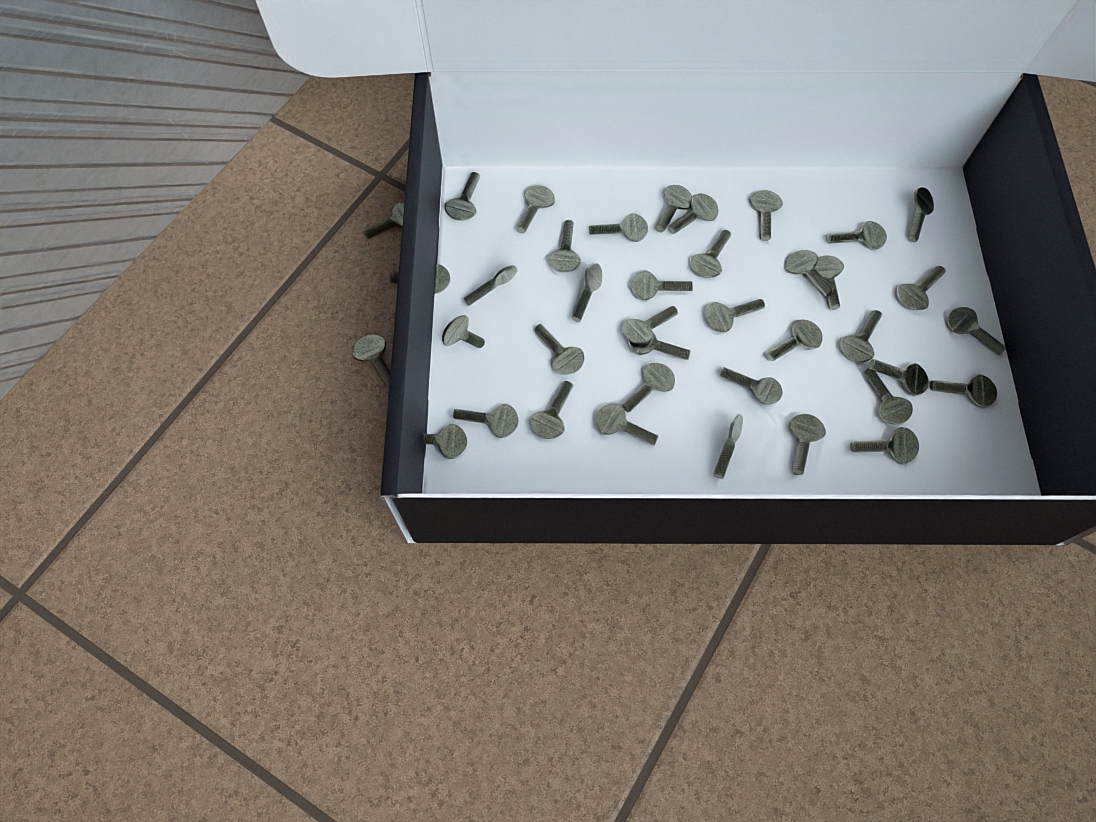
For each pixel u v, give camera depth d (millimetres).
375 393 469
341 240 510
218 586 427
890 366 462
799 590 425
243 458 454
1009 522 397
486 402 465
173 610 422
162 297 494
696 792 389
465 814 385
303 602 424
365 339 478
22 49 380
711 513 386
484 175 526
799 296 491
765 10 419
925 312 487
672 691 406
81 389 471
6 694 407
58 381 473
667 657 413
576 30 432
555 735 399
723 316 481
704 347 478
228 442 458
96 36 409
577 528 409
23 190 415
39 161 415
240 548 435
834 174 526
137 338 483
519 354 477
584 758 395
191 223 515
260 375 474
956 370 472
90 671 411
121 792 389
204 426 462
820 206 517
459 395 467
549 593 425
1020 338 463
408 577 429
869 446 448
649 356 476
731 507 378
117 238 483
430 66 455
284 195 523
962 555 432
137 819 385
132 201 480
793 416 461
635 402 458
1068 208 423
